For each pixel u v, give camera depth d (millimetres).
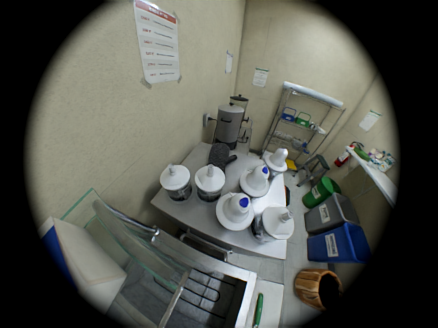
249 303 249
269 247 326
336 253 553
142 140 377
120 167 311
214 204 468
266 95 1509
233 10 582
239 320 203
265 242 340
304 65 986
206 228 387
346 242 514
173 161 646
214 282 422
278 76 1245
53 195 125
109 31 129
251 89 1547
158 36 245
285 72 1165
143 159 410
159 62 305
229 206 312
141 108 324
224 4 441
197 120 781
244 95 1660
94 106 182
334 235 666
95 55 133
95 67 147
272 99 1508
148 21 188
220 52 710
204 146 790
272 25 826
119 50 174
